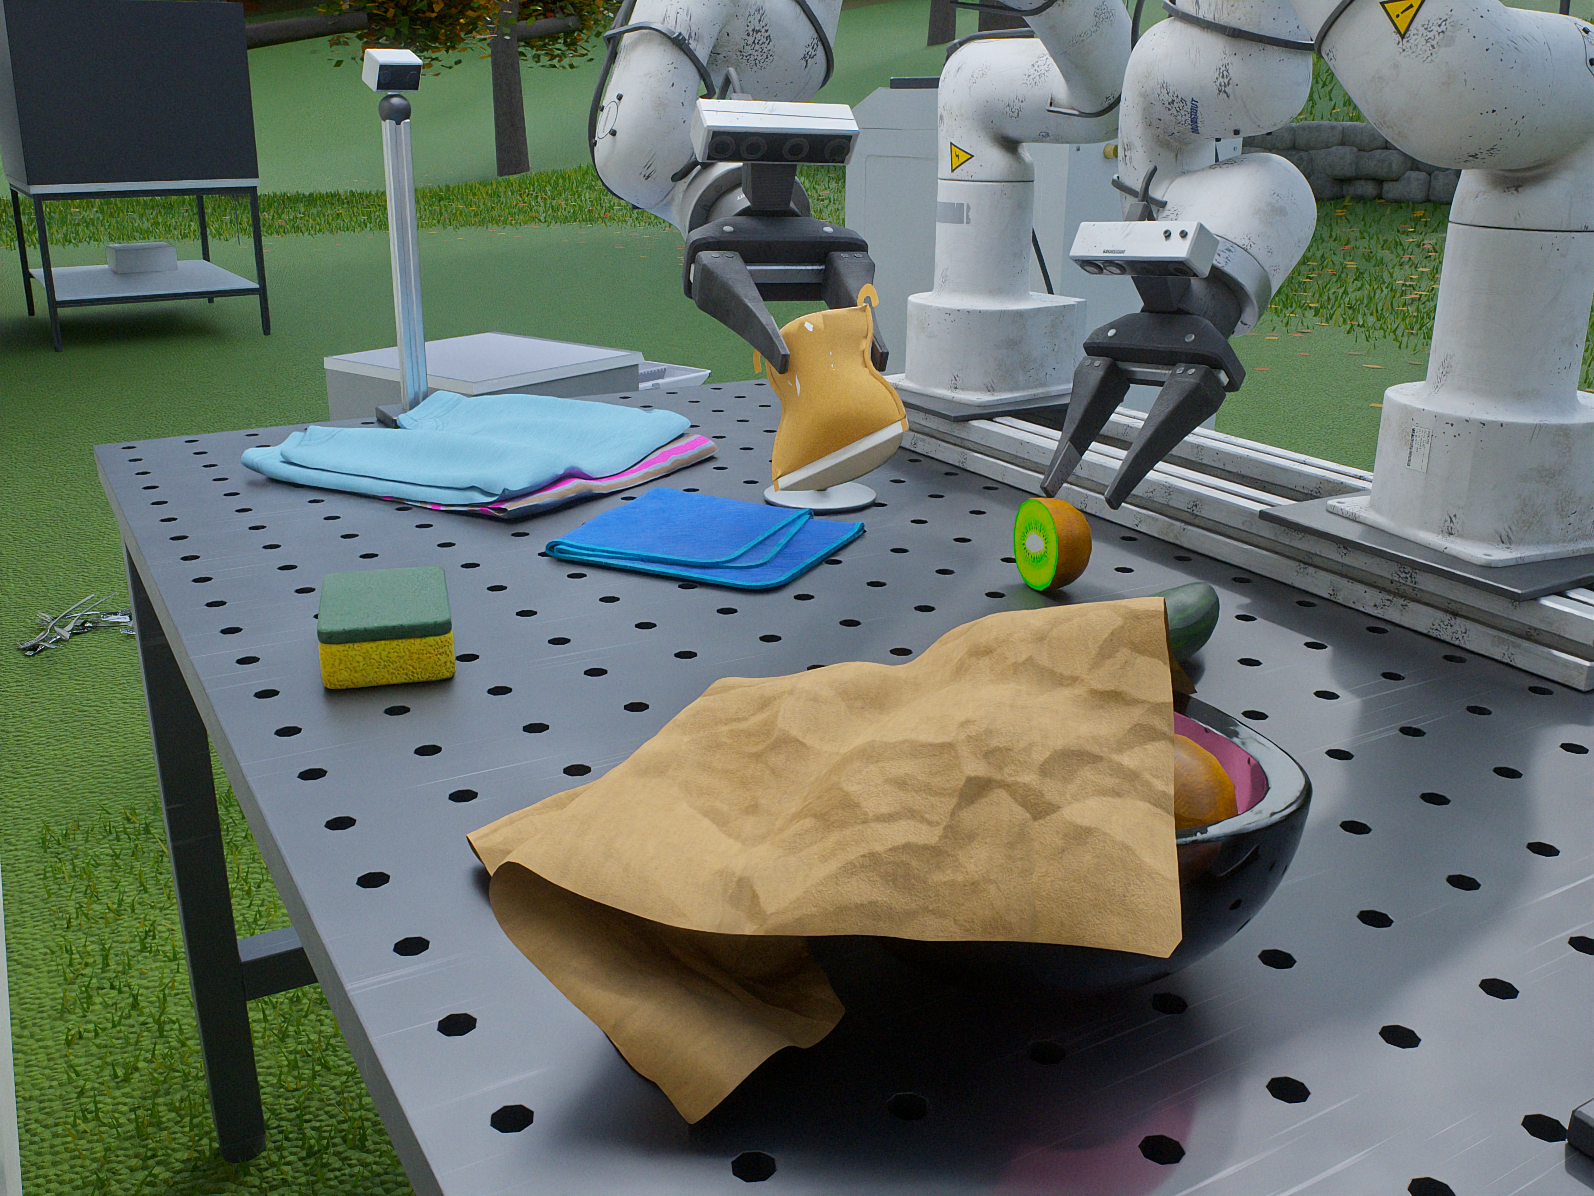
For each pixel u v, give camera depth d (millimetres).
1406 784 611
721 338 6513
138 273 6911
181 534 950
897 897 396
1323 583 843
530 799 591
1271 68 854
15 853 1982
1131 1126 402
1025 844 396
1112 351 899
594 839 416
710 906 402
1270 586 867
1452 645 773
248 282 6542
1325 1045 438
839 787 423
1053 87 1080
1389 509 813
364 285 8383
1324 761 632
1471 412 771
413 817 575
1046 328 1176
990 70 1109
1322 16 705
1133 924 383
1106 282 2871
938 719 436
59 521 3583
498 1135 396
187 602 820
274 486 1072
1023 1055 433
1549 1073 424
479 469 1032
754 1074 423
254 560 897
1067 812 401
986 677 453
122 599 3018
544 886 428
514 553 916
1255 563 888
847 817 412
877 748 432
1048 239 2791
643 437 1125
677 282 8598
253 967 1352
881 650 758
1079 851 394
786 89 886
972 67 1119
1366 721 675
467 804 586
